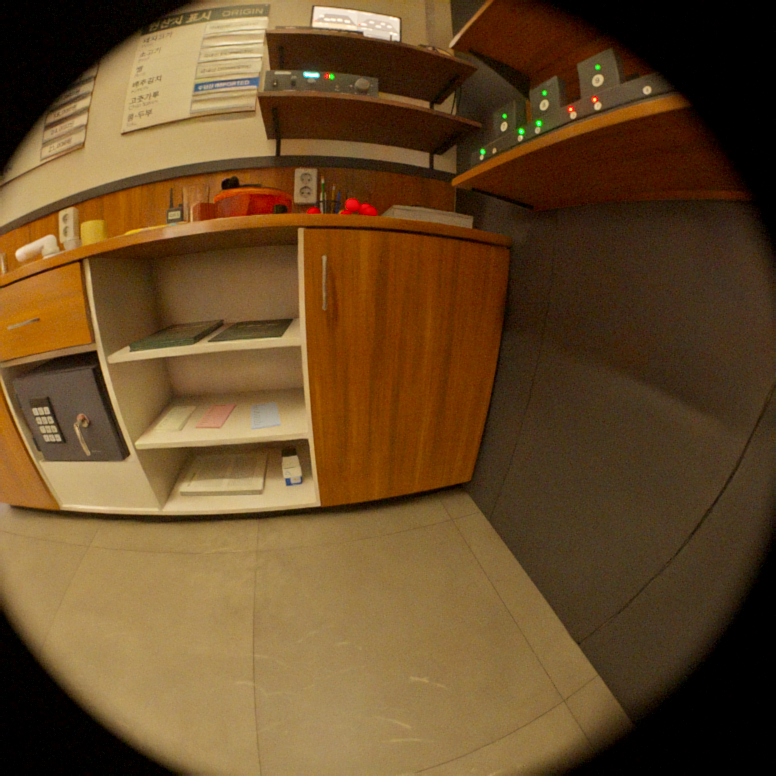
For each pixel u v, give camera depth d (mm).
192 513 747
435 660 467
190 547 714
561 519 563
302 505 830
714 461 233
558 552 559
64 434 544
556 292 551
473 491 973
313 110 525
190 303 814
